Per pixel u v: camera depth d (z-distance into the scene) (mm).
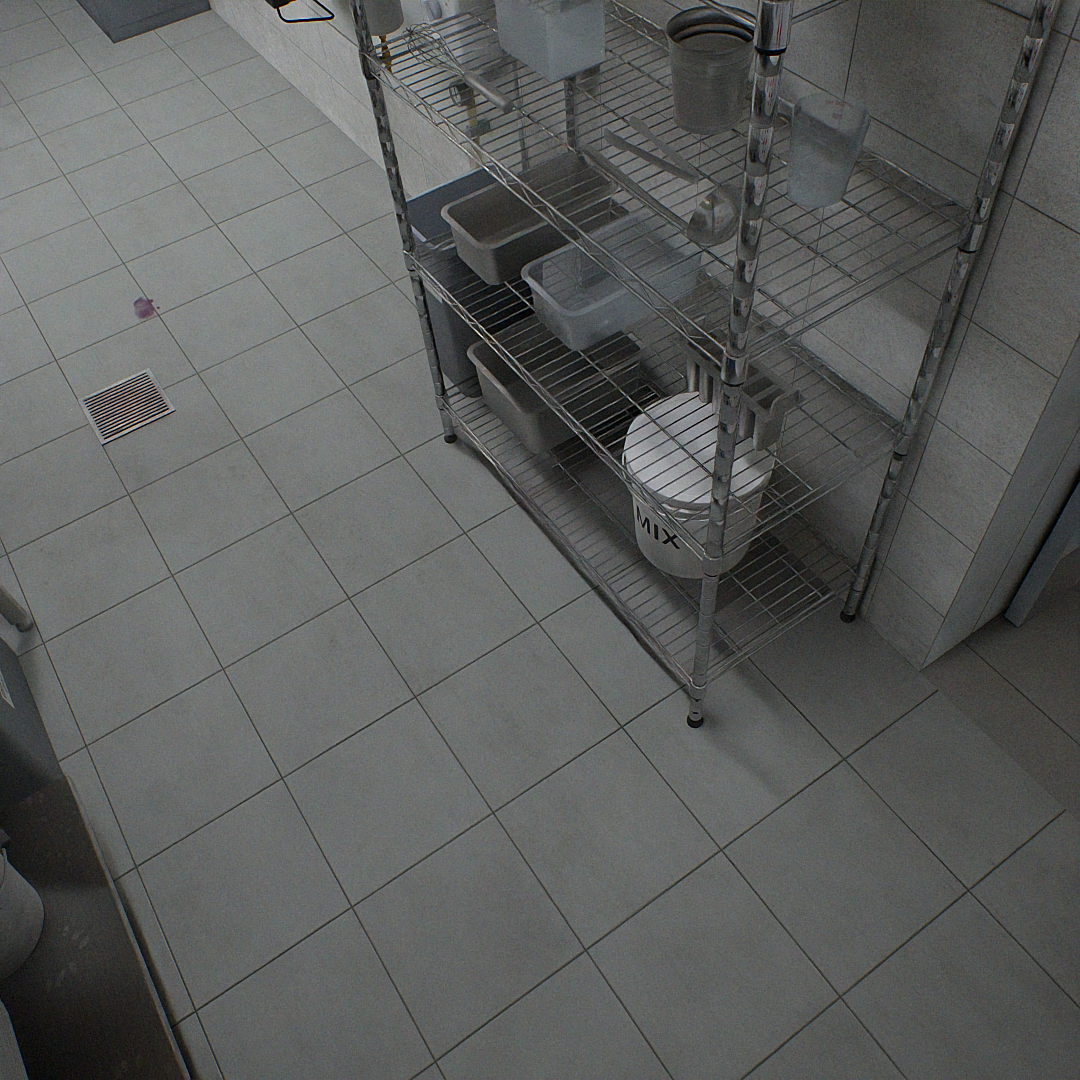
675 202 1871
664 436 1814
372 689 2018
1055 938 1644
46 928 1575
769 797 1824
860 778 1834
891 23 1266
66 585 2234
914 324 1496
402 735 1951
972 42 1182
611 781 1864
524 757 1905
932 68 1247
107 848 1852
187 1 3854
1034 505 1653
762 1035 1587
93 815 1894
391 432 2453
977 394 1457
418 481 2350
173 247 2983
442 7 2029
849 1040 1574
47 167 3303
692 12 1398
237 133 3350
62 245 3028
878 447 1716
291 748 1951
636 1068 1571
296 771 1920
